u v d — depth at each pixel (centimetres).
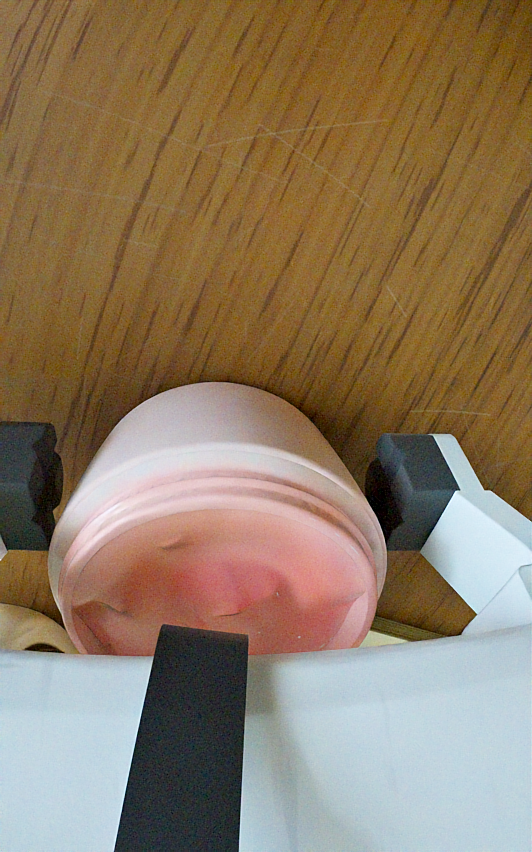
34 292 8.8
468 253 9.5
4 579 12.2
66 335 9.4
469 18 7.0
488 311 10.1
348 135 8.1
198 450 6.9
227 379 10.3
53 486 8.4
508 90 7.8
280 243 9.0
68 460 10.7
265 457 7.1
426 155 8.4
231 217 8.7
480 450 11.9
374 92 7.7
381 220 9.0
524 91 7.8
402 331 10.2
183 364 10.0
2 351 9.3
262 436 7.4
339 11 6.9
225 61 7.2
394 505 8.9
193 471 7.0
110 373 9.9
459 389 11.0
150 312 9.4
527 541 7.1
